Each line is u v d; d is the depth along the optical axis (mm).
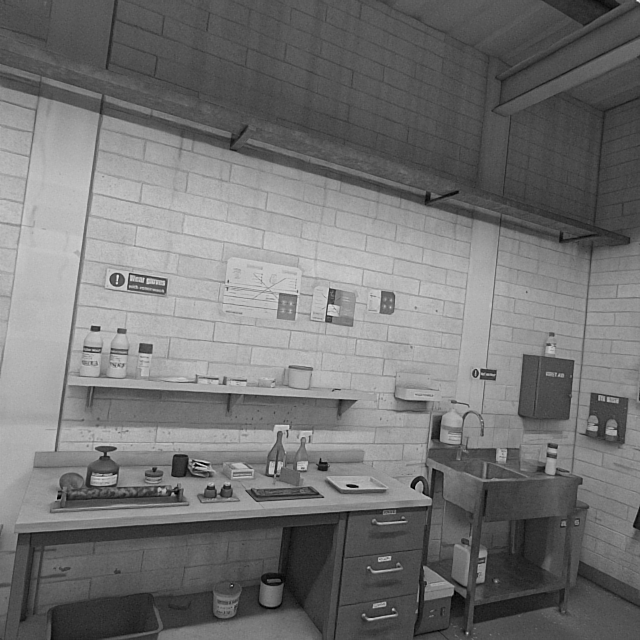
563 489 3132
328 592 2244
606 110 4108
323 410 2928
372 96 3054
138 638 1915
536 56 3205
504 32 3230
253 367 2726
